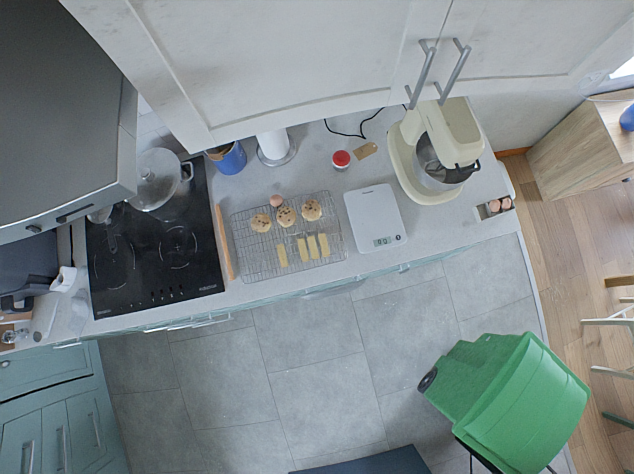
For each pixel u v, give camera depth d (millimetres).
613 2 430
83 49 385
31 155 338
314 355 1918
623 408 1800
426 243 1116
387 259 1106
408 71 531
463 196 1148
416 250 1112
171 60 375
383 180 1159
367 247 1096
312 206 1080
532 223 2065
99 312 1064
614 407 1801
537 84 625
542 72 589
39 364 1337
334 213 1137
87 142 361
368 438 1814
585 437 1766
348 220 1132
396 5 377
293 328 1949
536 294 1968
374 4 370
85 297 1077
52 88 348
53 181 356
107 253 1108
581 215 2077
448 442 1796
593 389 1829
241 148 1089
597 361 1867
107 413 1756
